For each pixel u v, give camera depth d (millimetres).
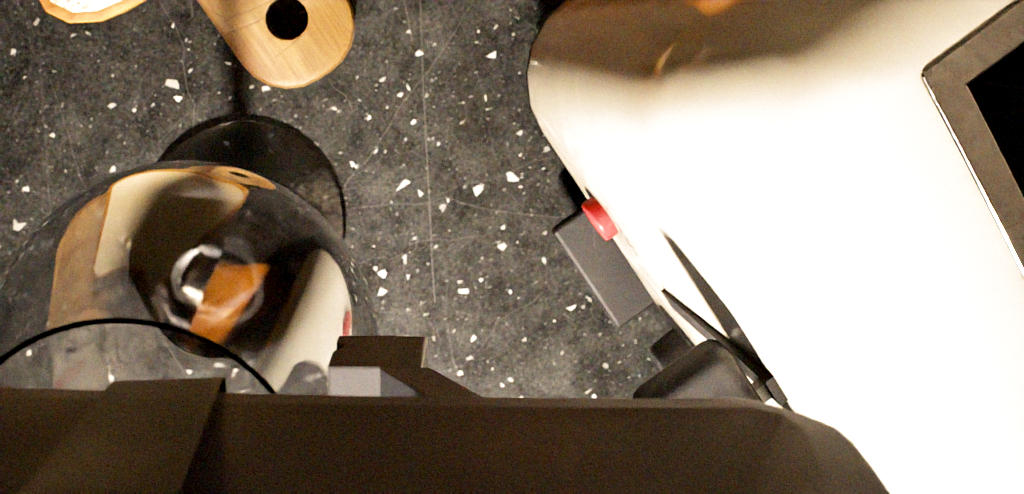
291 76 355
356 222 386
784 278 216
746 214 212
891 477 231
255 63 352
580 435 121
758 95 204
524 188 392
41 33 357
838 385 224
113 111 366
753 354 253
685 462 115
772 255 214
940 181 209
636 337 410
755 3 211
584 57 281
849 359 219
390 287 392
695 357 243
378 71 376
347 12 354
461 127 384
